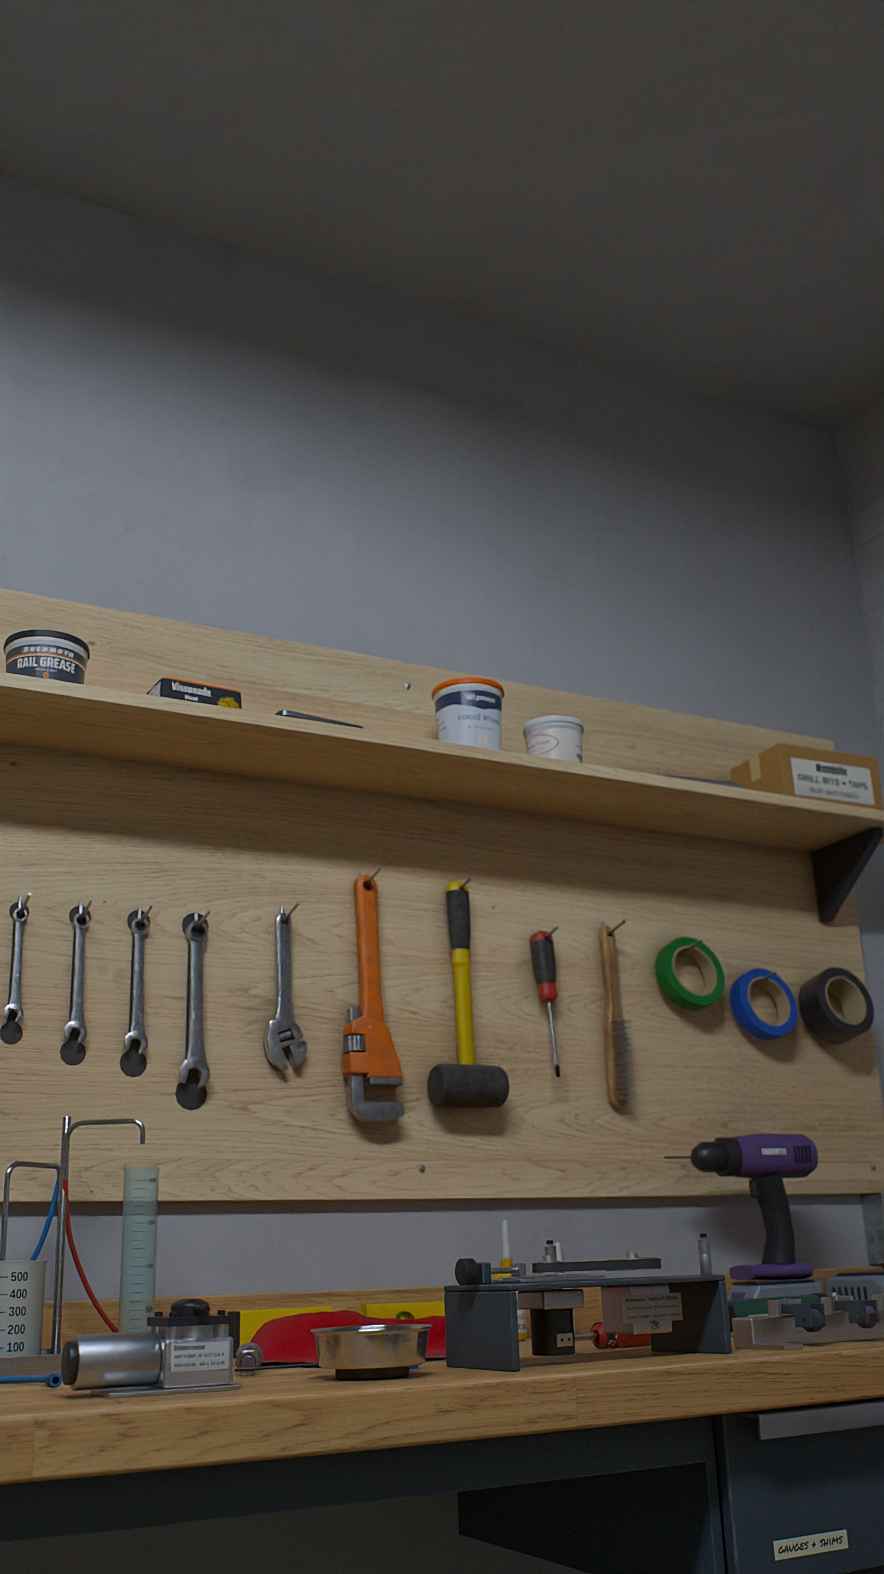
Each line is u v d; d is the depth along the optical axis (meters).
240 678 1.939
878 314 2.414
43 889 1.715
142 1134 1.552
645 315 2.398
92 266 2.062
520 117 1.972
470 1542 1.724
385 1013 1.881
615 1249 1.952
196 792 1.853
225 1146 1.720
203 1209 1.701
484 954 1.983
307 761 1.849
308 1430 1.067
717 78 1.916
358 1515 1.671
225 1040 1.763
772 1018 2.194
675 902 2.176
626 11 1.807
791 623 2.531
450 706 1.949
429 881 1.979
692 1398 1.232
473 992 1.955
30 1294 1.409
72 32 1.807
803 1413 1.290
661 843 2.200
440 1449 1.159
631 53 1.872
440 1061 1.897
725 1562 1.273
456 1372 1.250
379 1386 1.125
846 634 2.593
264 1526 1.616
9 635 1.799
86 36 1.814
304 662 1.996
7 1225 1.590
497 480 2.305
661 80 1.917
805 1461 1.307
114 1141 1.659
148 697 1.664
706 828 2.197
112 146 1.995
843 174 2.096
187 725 1.715
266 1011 1.802
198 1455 1.024
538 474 2.353
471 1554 1.719
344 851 1.930
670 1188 2.005
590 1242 1.937
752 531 2.560
